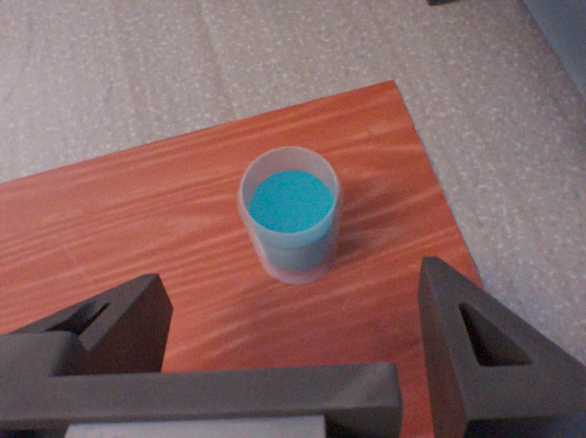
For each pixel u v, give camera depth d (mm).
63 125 197
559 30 138
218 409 70
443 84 195
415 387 151
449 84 195
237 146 187
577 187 175
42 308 167
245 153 186
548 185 176
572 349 154
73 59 210
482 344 114
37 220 180
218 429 70
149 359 118
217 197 180
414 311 160
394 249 169
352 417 71
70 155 191
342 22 209
